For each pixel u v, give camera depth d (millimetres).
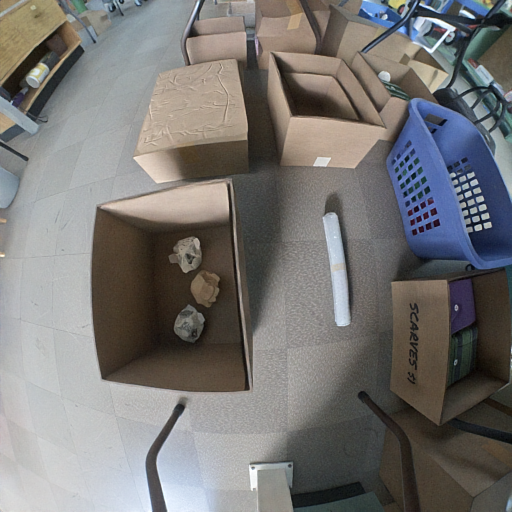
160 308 469
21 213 553
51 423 379
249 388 225
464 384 286
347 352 442
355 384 422
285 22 429
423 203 449
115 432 391
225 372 273
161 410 415
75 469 339
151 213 343
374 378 422
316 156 491
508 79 514
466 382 288
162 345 434
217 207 366
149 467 195
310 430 398
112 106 643
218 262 489
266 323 463
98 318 247
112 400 416
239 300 245
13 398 387
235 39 499
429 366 287
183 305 470
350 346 445
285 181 533
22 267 502
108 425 395
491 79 573
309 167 542
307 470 364
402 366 380
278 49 555
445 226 317
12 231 537
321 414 408
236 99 406
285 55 419
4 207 556
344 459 366
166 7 1006
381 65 456
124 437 388
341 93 437
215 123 392
